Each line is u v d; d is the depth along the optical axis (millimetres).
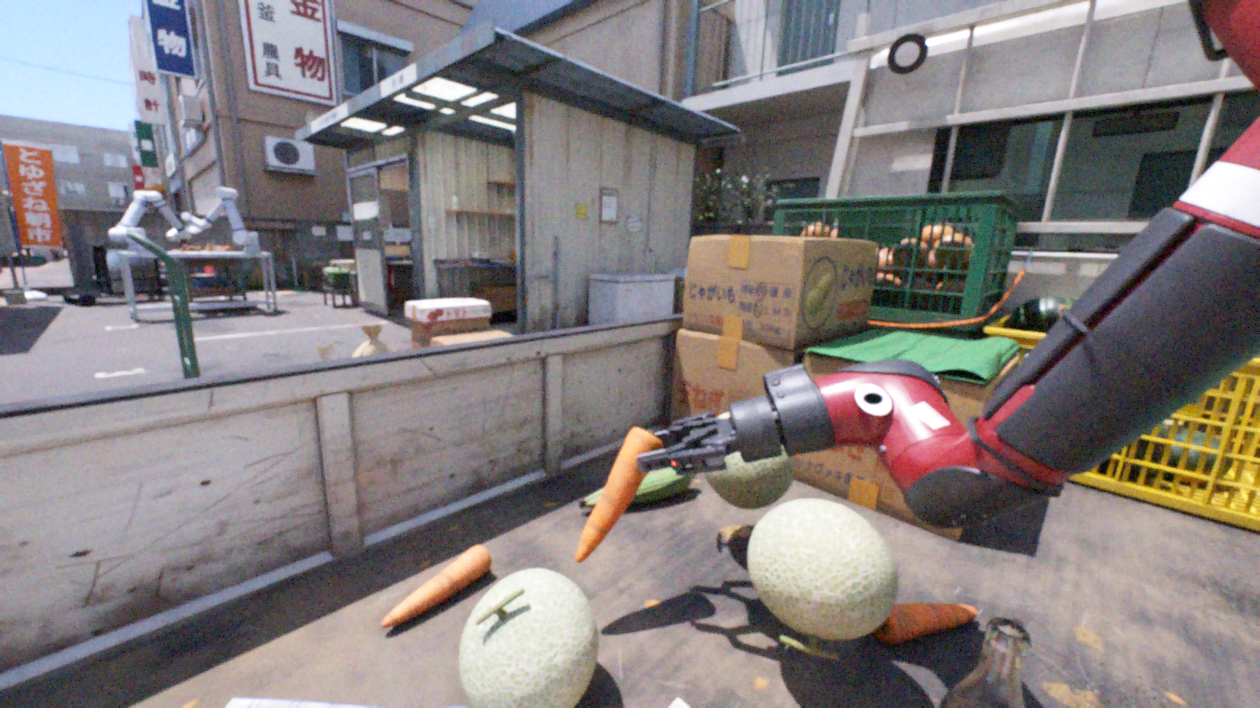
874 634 592
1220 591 688
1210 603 664
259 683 503
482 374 825
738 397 1046
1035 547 780
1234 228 276
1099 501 934
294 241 9775
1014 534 814
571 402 985
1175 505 900
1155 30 1112
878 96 1527
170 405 534
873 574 440
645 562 713
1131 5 1133
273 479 630
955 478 410
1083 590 682
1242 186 275
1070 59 1215
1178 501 896
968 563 734
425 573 675
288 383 611
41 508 488
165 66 8952
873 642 580
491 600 468
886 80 1506
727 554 738
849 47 1520
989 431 389
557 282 4601
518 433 902
